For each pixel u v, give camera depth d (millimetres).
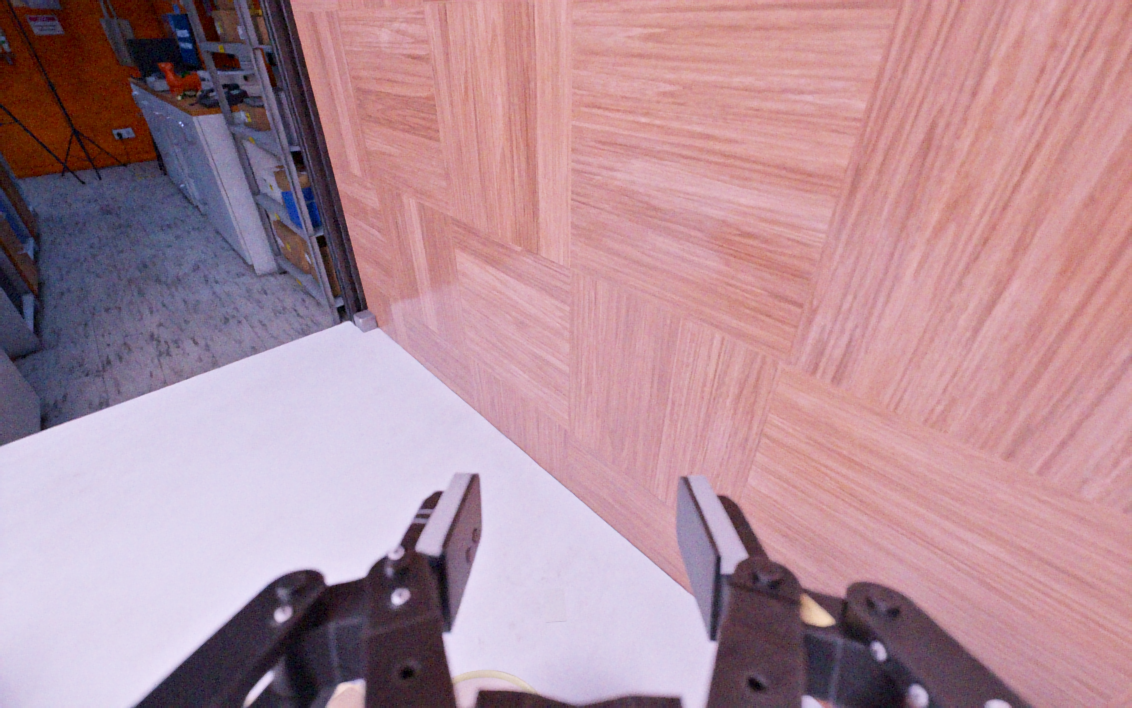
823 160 230
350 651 92
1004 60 174
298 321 2429
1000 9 170
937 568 264
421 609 86
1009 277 196
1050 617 232
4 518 523
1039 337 196
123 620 432
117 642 417
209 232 3495
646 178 309
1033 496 218
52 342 2287
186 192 3860
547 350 472
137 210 3932
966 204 197
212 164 2506
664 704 70
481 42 375
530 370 511
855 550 298
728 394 326
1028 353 200
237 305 2575
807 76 222
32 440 622
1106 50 157
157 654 408
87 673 397
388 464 583
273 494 547
